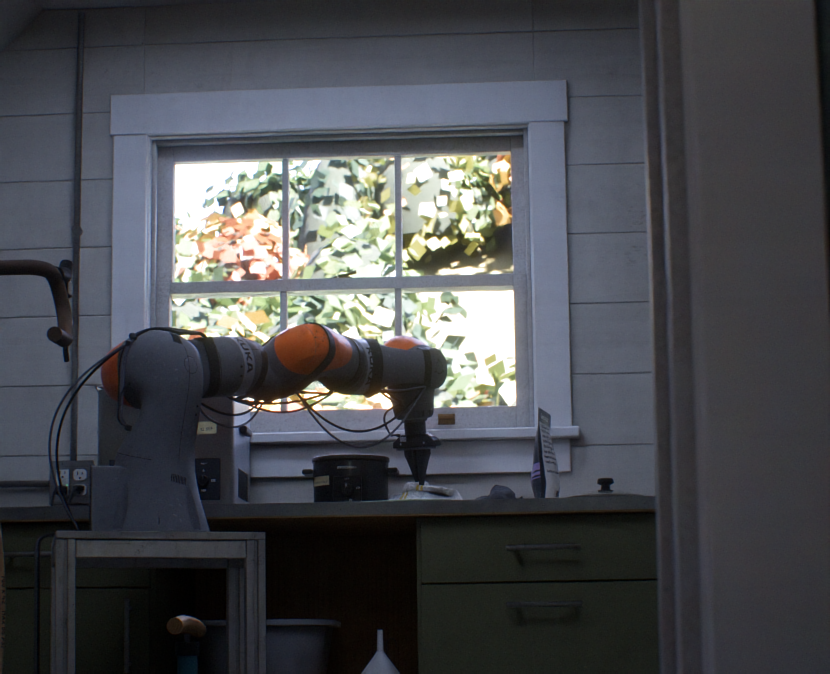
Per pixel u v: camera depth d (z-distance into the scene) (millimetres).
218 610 5298
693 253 1455
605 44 5486
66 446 5408
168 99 5519
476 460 5313
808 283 1427
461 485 5321
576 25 5500
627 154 5433
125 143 5512
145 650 4744
